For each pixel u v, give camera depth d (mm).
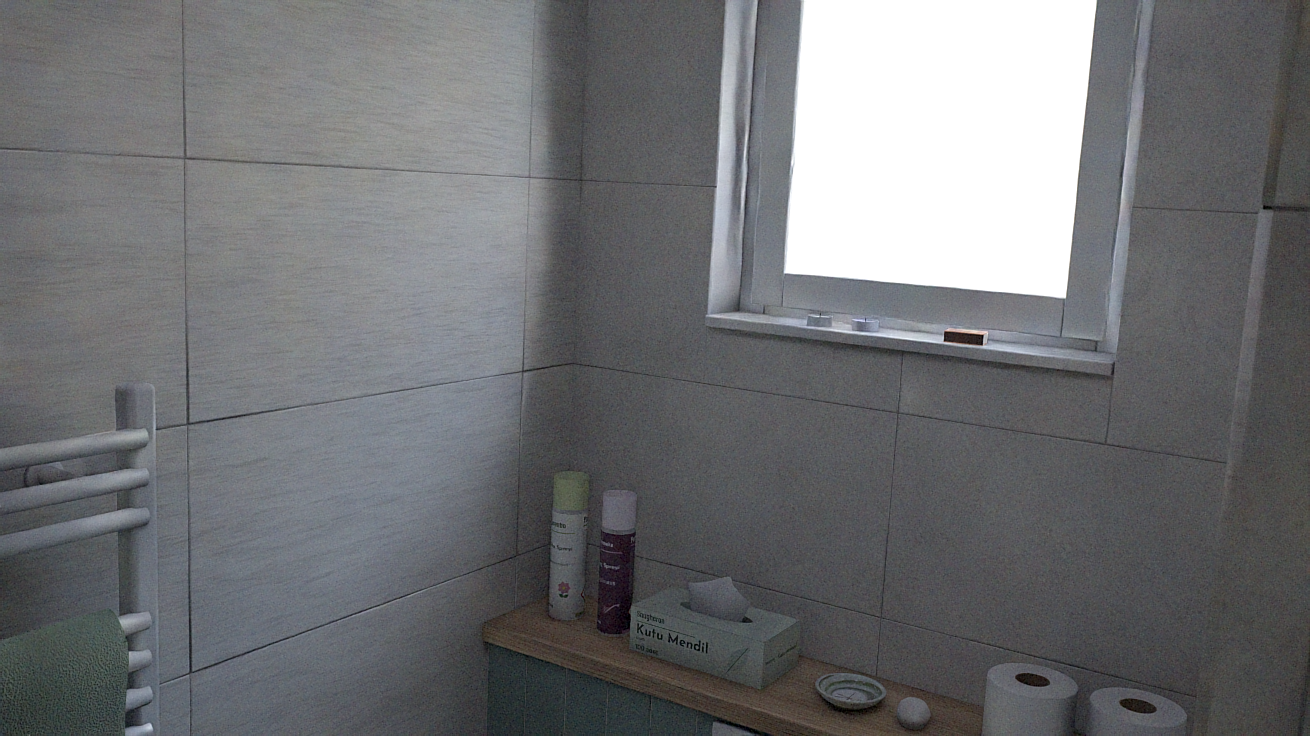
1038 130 1597
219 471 1403
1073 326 1591
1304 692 607
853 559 1723
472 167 1704
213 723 1441
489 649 1863
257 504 1456
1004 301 1639
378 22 1522
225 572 1428
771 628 1695
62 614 1257
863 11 1715
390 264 1592
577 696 1775
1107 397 1506
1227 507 616
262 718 1505
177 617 1379
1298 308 589
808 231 1798
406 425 1657
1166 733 1375
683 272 1832
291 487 1498
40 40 1162
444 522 1749
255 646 1481
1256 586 613
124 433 1201
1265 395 601
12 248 1165
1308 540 597
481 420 1791
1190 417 1454
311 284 1483
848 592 1733
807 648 1780
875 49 1711
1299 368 592
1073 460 1537
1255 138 1385
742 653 1662
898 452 1668
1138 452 1492
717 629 1819
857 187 1747
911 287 1710
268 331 1437
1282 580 606
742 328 1771
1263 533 608
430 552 1731
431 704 1775
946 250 1684
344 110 1493
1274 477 603
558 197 1880
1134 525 1504
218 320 1375
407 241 1613
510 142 1766
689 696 1648
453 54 1643
